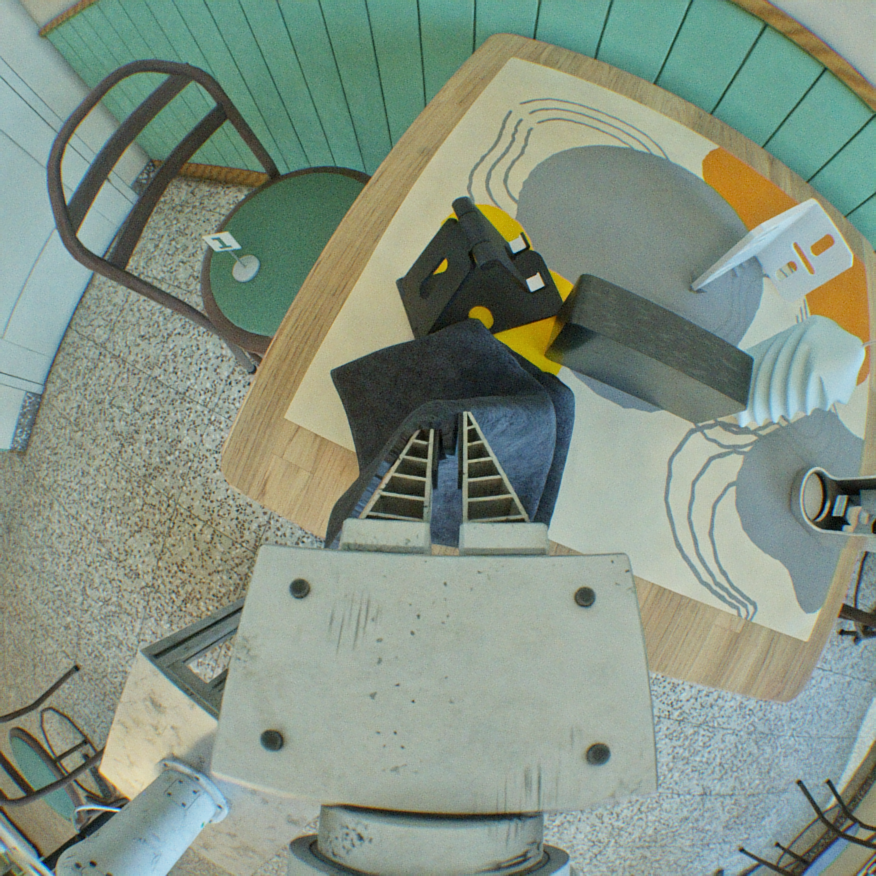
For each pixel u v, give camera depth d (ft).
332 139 2.725
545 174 1.142
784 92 0.842
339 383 1.034
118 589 3.471
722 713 3.096
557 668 0.312
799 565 0.980
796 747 2.908
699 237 1.104
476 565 0.386
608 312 0.812
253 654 0.322
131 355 3.729
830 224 0.703
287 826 1.207
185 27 1.484
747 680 0.950
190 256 3.820
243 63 1.928
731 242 1.100
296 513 1.063
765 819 2.750
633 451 1.044
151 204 1.649
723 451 1.033
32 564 3.538
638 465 1.040
